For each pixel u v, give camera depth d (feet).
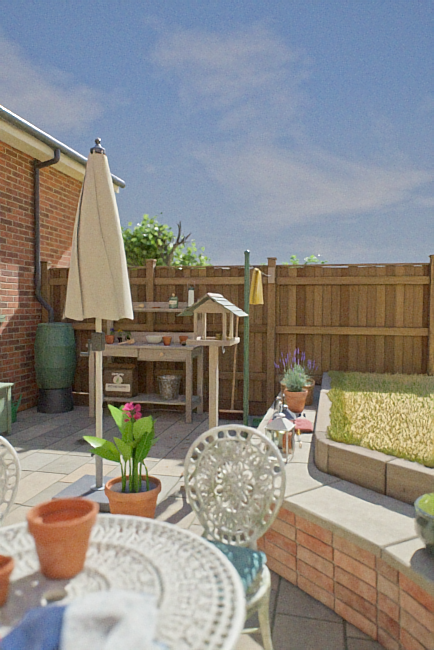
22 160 19.455
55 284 20.797
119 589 3.507
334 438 8.877
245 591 4.731
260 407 19.085
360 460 8.043
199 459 6.014
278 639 6.216
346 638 6.262
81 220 10.227
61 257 22.412
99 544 4.181
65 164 20.944
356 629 6.416
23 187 19.545
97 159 10.315
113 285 10.135
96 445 8.713
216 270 19.362
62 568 3.584
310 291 18.559
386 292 17.968
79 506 3.973
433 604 5.290
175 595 3.438
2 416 15.662
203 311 10.588
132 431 9.000
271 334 18.708
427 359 17.704
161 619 3.173
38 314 20.693
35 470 12.548
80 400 20.821
